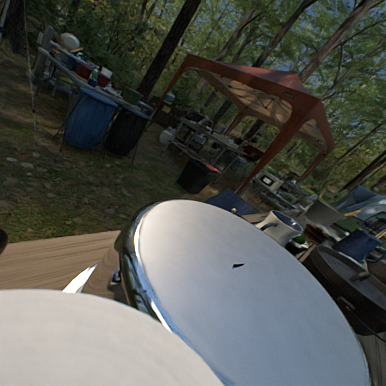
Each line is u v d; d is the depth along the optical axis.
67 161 1.967
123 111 2.322
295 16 7.862
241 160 6.485
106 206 1.660
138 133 2.467
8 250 0.272
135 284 0.132
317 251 0.520
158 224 0.200
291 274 0.248
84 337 0.052
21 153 1.714
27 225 1.152
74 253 0.316
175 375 0.055
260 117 6.387
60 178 1.682
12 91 2.863
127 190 2.054
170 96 6.502
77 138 2.128
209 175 2.673
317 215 1.512
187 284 0.151
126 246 0.159
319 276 0.478
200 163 2.720
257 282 0.197
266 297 0.184
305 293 0.225
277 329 0.157
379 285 0.549
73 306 0.056
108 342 0.053
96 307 0.059
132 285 0.132
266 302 0.178
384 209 6.922
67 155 2.067
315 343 0.165
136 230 0.176
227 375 0.110
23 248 0.284
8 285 0.239
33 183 1.468
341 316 0.221
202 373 0.058
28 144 1.891
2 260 0.259
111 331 0.056
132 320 0.061
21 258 0.271
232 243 0.242
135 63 16.711
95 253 0.335
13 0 4.653
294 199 2.664
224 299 0.156
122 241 0.166
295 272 0.258
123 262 0.147
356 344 0.191
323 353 0.160
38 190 1.434
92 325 0.055
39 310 0.052
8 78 3.269
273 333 0.151
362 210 7.042
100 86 2.587
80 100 1.962
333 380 0.142
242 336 0.135
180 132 7.866
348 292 0.427
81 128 2.070
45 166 1.718
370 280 0.566
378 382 0.402
